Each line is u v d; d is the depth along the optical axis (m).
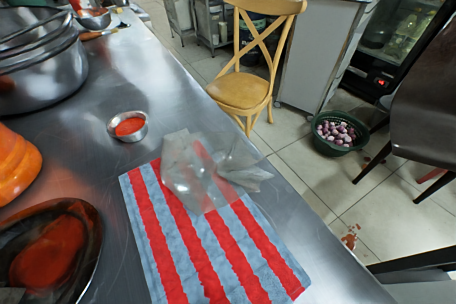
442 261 0.373
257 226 0.269
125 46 0.713
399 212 1.112
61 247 0.257
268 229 0.266
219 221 0.275
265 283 0.226
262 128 1.604
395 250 0.985
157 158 0.354
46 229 0.276
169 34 3.101
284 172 1.313
